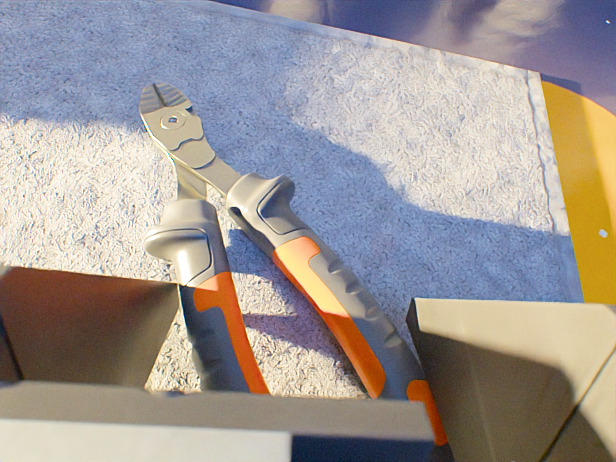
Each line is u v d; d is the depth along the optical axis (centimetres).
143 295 10.7
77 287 7.2
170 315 13.6
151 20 20.6
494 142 21.1
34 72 18.2
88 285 7.6
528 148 21.3
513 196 19.8
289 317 15.5
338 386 14.7
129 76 18.9
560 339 6.8
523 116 22.3
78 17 19.9
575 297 18.0
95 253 15.3
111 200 16.2
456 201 19.1
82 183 16.3
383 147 19.7
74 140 17.1
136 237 15.8
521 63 24.8
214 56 20.3
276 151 18.6
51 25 19.4
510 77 23.5
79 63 18.8
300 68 21.0
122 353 9.6
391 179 19.0
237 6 22.7
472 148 20.7
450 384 10.9
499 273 17.9
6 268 5.4
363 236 17.5
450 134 20.8
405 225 18.1
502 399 8.4
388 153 19.6
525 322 7.8
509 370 8.2
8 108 17.2
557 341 6.9
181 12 21.2
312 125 19.6
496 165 20.5
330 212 17.7
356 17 24.0
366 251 17.2
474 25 25.6
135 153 17.3
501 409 8.4
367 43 22.6
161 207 16.5
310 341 15.2
